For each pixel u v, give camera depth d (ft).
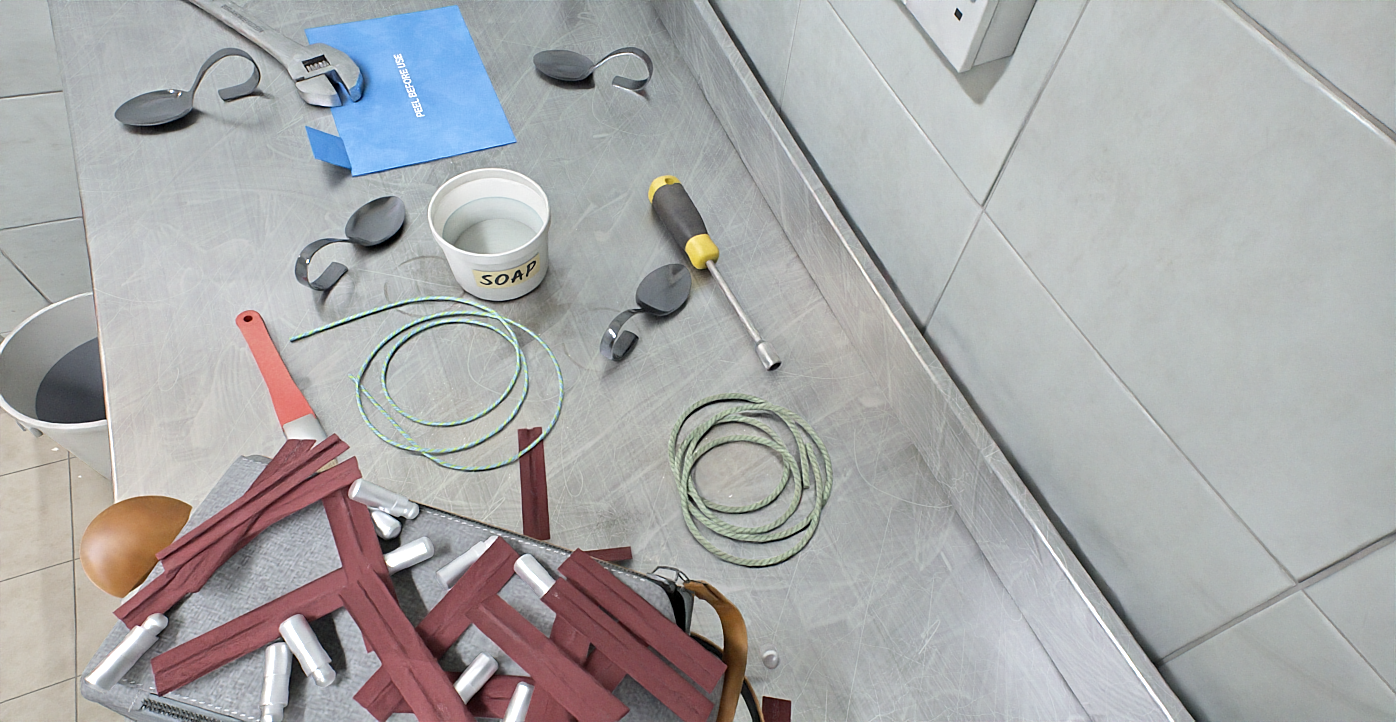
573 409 2.447
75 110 2.969
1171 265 1.730
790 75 2.937
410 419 2.414
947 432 2.233
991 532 2.186
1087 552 2.210
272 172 2.876
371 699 1.432
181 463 2.327
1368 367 1.466
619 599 1.541
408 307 2.616
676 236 2.736
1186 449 1.829
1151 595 2.055
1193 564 1.911
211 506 1.652
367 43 3.213
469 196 2.643
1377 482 1.512
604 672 1.432
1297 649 1.754
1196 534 1.877
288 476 1.643
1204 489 1.821
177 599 1.545
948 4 1.911
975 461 2.153
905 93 2.360
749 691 1.772
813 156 2.936
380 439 2.379
